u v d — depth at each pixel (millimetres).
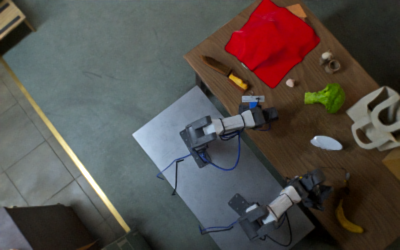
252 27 1885
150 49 2716
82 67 2690
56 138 2601
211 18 2759
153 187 2544
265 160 2579
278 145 1832
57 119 2624
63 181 2550
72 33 2734
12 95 2653
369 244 1753
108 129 2613
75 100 2648
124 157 2579
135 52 2712
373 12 2772
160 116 1848
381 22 2759
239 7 2775
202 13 2766
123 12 2764
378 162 1820
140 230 2495
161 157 1813
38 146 2590
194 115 1850
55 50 2711
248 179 1796
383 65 2701
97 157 2579
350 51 2718
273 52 1847
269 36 1853
